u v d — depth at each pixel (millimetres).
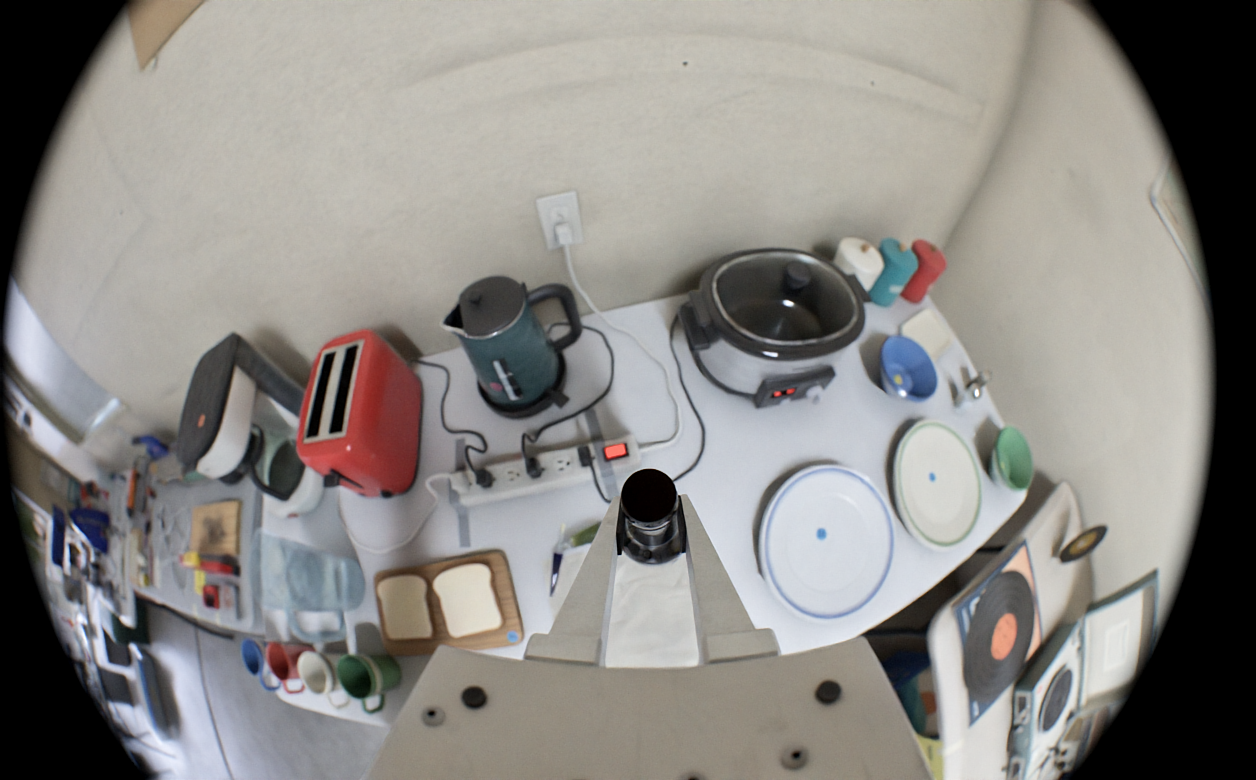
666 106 488
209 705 620
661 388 693
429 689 63
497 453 650
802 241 807
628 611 502
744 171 617
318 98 319
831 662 63
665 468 616
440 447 662
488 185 544
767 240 786
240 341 466
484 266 685
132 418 577
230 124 265
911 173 641
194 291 443
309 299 603
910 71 406
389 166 458
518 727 56
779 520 531
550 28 353
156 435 708
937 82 413
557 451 612
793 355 514
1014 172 506
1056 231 426
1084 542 350
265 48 209
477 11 306
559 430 665
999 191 593
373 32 278
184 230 338
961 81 391
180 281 404
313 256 531
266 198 399
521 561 552
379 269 612
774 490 579
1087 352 394
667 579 523
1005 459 507
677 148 559
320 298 613
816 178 647
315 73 286
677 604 502
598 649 88
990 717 231
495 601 493
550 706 62
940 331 704
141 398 547
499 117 451
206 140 255
